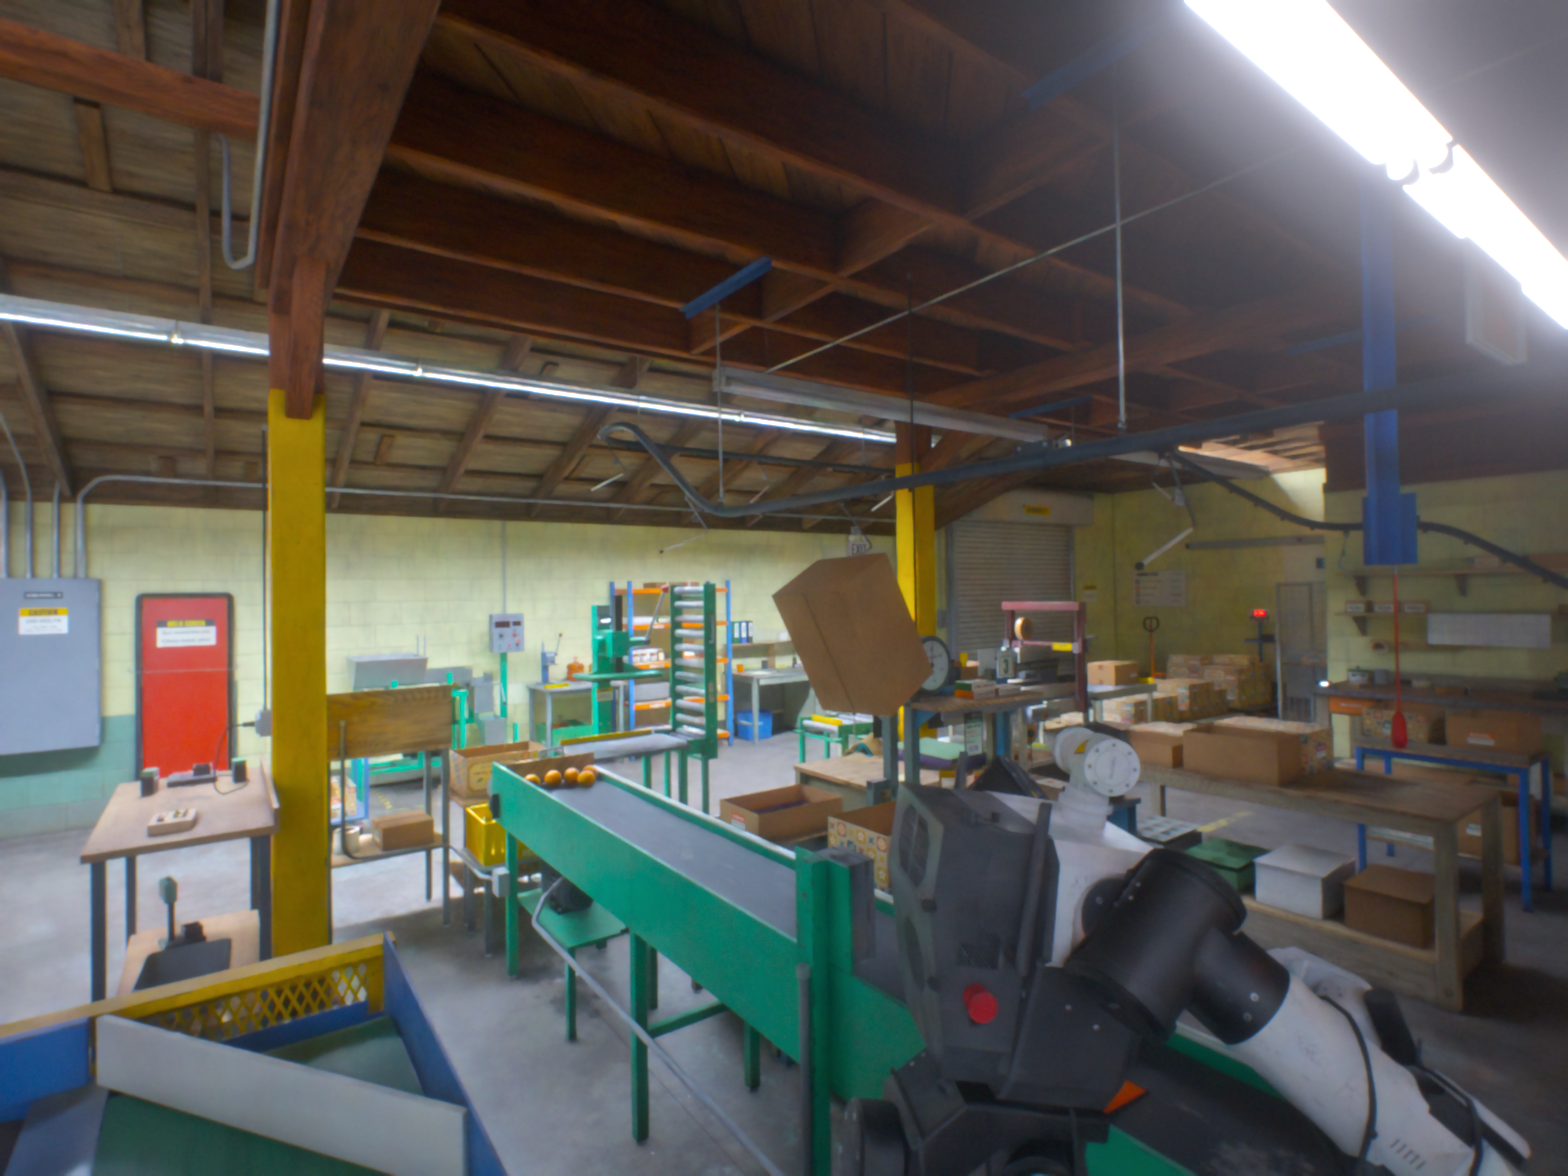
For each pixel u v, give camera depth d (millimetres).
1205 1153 1172
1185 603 12633
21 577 5530
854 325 4079
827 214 3192
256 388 5301
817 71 2313
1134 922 715
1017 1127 884
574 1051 2819
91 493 5779
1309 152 2787
